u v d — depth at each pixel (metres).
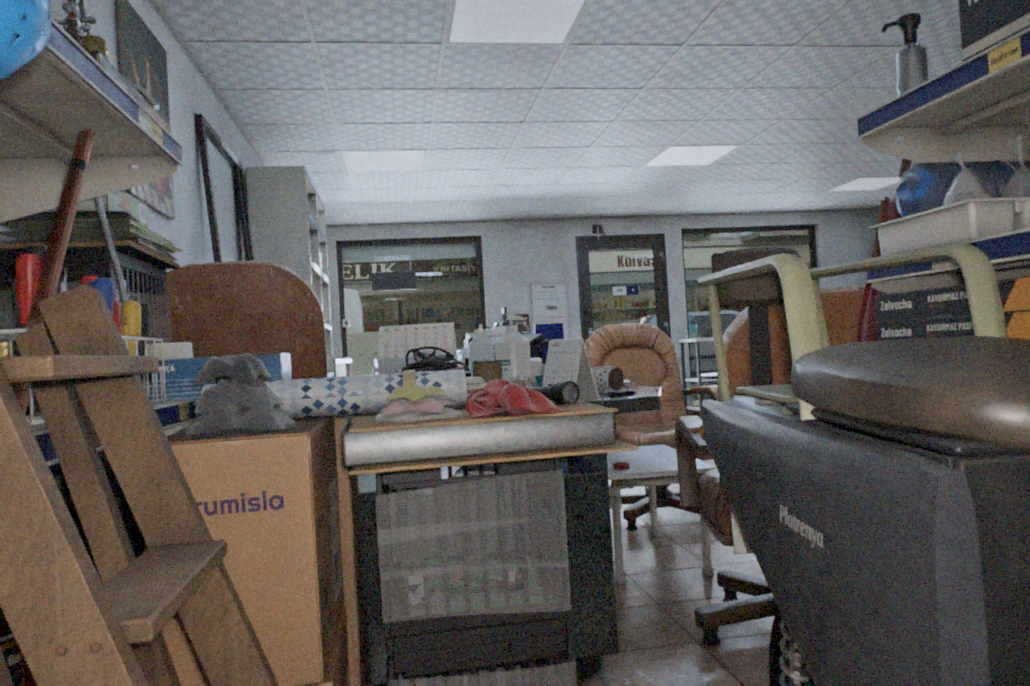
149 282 1.881
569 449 1.232
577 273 8.405
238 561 1.125
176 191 3.127
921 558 0.621
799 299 0.932
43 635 0.569
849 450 0.749
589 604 1.939
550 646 1.441
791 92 4.497
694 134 5.291
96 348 0.854
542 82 4.078
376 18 3.193
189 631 0.863
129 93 1.269
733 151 5.829
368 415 1.426
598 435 1.265
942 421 0.633
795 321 0.927
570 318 8.380
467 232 8.218
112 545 0.852
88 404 0.851
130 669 0.584
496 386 1.278
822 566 0.798
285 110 4.282
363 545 1.852
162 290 1.864
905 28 1.385
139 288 1.877
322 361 2.247
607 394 2.274
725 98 4.535
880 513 0.677
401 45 3.479
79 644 0.572
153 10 2.951
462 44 3.508
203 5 2.988
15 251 1.506
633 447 1.216
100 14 2.388
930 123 1.425
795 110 4.864
